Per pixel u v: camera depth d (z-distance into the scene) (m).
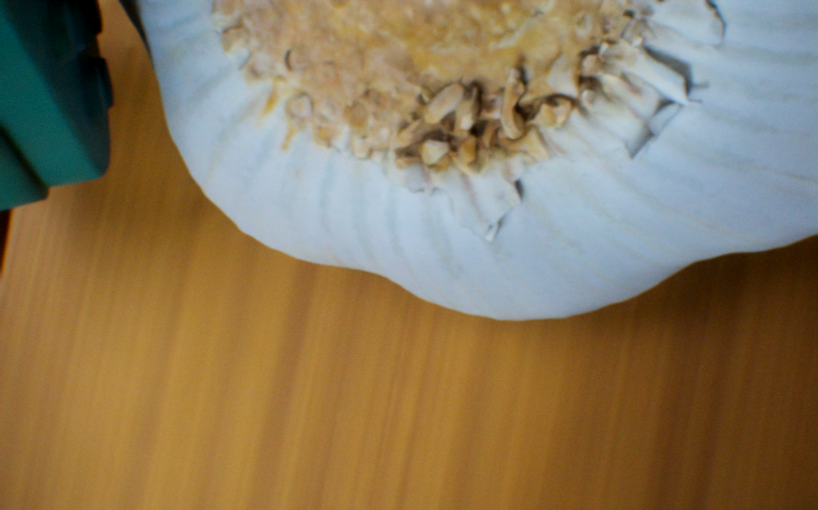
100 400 0.113
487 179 0.081
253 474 0.113
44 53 0.077
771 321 0.116
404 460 0.114
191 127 0.089
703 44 0.077
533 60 0.078
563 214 0.084
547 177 0.082
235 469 0.113
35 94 0.079
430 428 0.114
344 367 0.114
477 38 0.079
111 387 0.113
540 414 0.115
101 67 0.094
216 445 0.113
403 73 0.080
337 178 0.084
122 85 0.115
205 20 0.083
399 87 0.080
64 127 0.084
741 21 0.076
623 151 0.080
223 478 0.113
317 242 0.091
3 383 0.113
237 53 0.083
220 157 0.087
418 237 0.085
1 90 0.078
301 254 0.095
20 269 0.114
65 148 0.086
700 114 0.078
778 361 0.116
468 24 0.079
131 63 0.115
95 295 0.114
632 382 0.115
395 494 0.114
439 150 0.080
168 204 0.115
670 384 0.115
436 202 0.083
